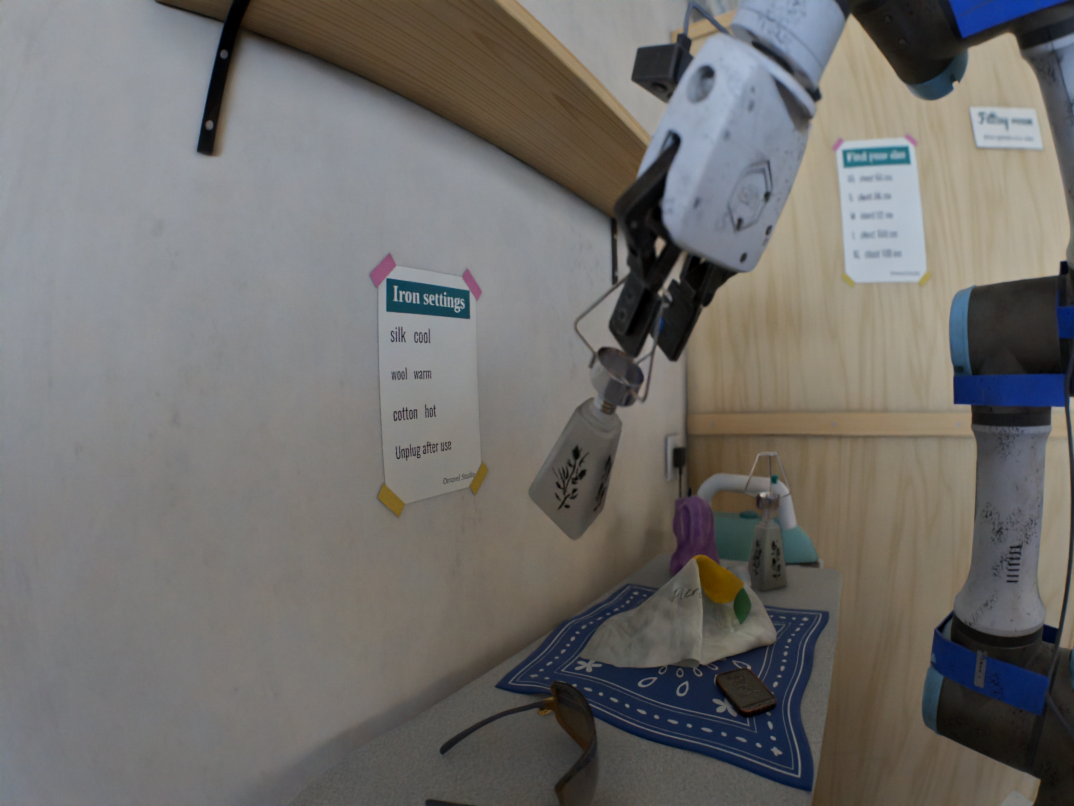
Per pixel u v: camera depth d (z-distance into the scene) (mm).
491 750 363
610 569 865
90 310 176
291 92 316
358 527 415
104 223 178
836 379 1011
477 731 388
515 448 631
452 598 525
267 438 328
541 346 680
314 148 349
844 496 1011
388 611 443
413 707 463
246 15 243
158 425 236
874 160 917
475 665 555
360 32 321
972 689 269
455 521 533
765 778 317
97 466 187
